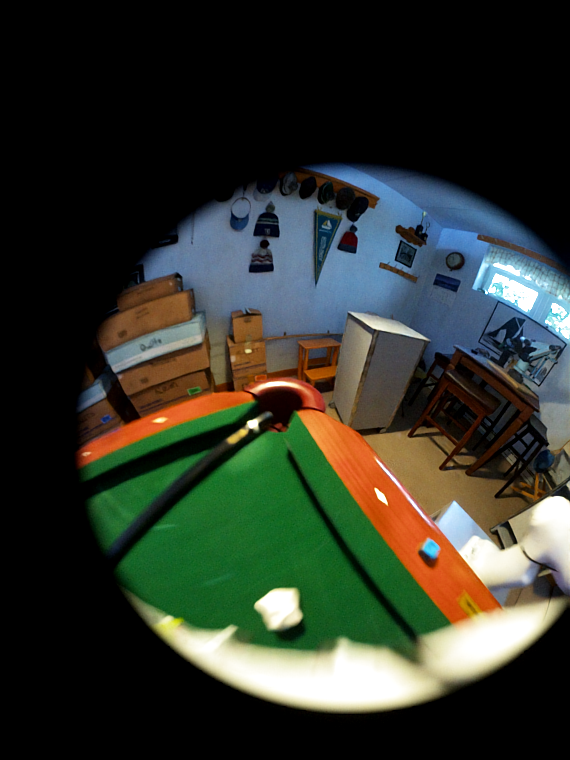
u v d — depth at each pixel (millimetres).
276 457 353
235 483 293
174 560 167
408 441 1605
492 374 1052
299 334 1652
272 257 935
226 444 312
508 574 246
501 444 1125
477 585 204
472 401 1079
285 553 238
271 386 437
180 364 816
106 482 173
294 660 124
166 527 195
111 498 163
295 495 309
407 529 264
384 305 1901
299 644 145
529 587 730
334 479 302
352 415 1283
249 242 751
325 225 885
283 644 139
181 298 573
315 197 638
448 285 1638
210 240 572
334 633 166
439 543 253
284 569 220
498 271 1183
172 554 172
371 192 704
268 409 473
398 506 291
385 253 1337
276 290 1191
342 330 1895
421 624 160
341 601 203
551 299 850
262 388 423
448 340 1997
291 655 129
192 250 547
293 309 1415
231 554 211
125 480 203
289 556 236
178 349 733
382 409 1351
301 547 250
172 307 569
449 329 1921
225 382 1525
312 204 688
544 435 973
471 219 753
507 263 946
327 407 1689
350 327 1108
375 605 205
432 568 223
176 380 866
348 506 274
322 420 394
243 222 582
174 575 151
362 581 230
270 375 1790
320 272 1240
